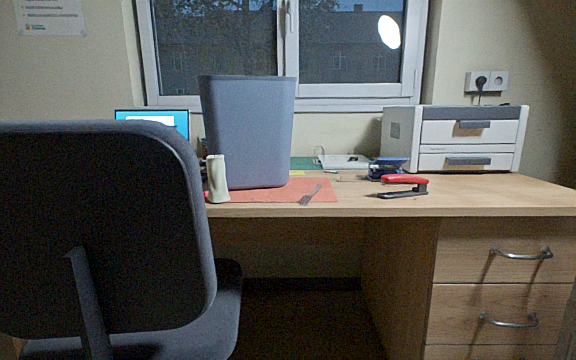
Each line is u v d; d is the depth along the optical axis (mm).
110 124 471
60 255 513
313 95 1500
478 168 1073
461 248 780
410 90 1493
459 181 982
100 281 537
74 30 1383
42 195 476
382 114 1470
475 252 783
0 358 1248
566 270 794
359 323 1439
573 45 1393
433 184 946
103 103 1461
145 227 511
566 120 1474
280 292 1684
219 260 1029
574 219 760
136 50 1489
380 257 1280
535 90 1441
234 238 1551
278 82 804
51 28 1382
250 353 1266
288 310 1534
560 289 807
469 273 797
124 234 512
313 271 1672
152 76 1502
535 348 852
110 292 546
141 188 488
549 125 1480
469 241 775
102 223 501
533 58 1407
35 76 1433
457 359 862
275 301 1606
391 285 1137
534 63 1412
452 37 1387
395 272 1092
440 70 1421
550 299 815
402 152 1145
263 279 1678
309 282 1681
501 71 1374
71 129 463
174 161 479
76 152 460
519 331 839
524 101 1453
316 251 1643
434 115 1032
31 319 549
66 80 1437
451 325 835
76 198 483
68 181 473
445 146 1057
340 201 779
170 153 474
